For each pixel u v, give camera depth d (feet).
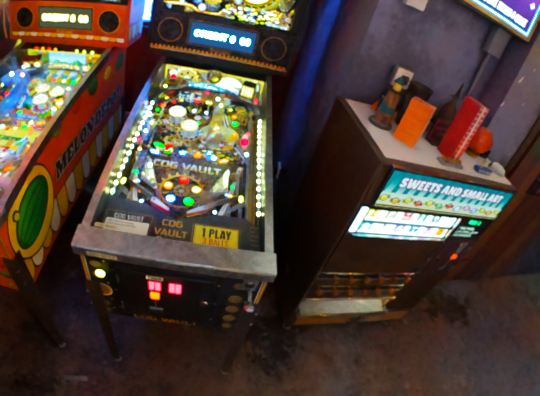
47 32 4.252
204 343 5.203
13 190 2.695
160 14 4.352
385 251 4.367
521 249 7.602
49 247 3.742
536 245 7.900
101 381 4.151
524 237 7.167
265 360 5.254
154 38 4.600
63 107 3.554
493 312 7.428
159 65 4.606
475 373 5.855
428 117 3.452
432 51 4.197
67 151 3.929
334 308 5.409
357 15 4.226
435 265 4.836
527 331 7.140
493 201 3.977
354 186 3.750
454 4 3.695
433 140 4.069
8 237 2.685
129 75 6.470
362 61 4.233
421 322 6.686
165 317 3.476
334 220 4.161
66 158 3.938
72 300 4.986
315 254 4.616
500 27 3.790
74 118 3.936
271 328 5.774
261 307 6.068
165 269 2.893
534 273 9.327
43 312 3.583
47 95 4.231
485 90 4.693
